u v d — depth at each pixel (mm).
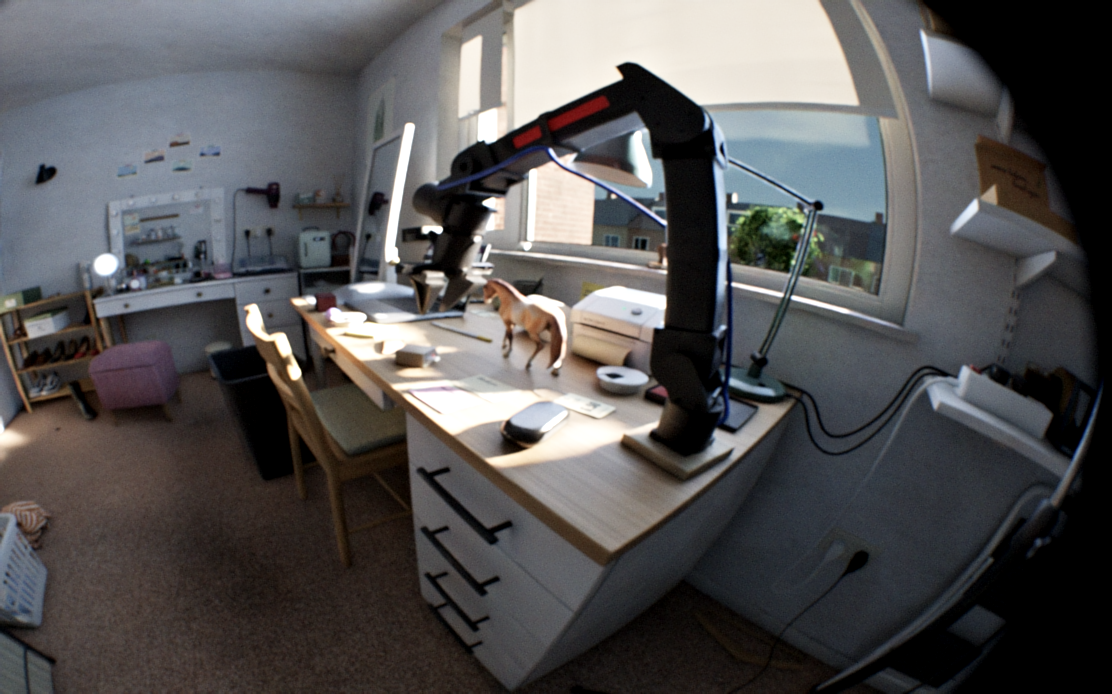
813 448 544
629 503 293
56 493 939
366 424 895
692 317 303
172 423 1622
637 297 628
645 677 523
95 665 349
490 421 442
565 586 320
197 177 1840
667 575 533
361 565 929
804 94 359
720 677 461
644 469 341
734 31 378
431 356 621
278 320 2116
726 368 338
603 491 311
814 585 491
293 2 907
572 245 1128
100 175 1468
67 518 837
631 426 427
